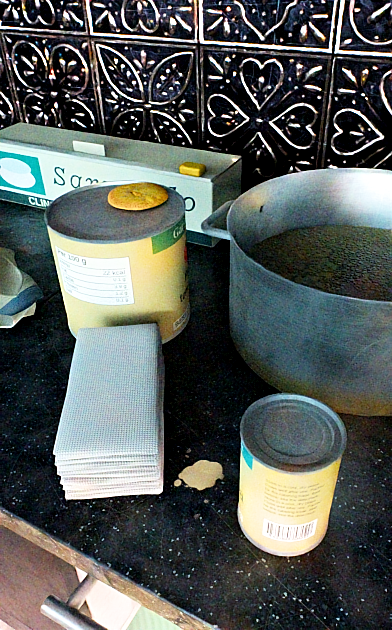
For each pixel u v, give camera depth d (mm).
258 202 645
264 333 533
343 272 622
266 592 397
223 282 739
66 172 869
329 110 779
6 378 593
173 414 543
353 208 700
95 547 430
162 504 460
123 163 804
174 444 512
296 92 791
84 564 436
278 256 655
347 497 461
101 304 584
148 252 554
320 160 831
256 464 369
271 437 381
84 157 830
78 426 451
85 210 596
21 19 953
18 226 893
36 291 697
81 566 442
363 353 480
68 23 910
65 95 996
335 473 378
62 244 556
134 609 759
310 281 609
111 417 458
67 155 843
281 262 644
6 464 498
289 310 490
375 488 467
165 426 531
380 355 477
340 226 714
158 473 454
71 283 586
